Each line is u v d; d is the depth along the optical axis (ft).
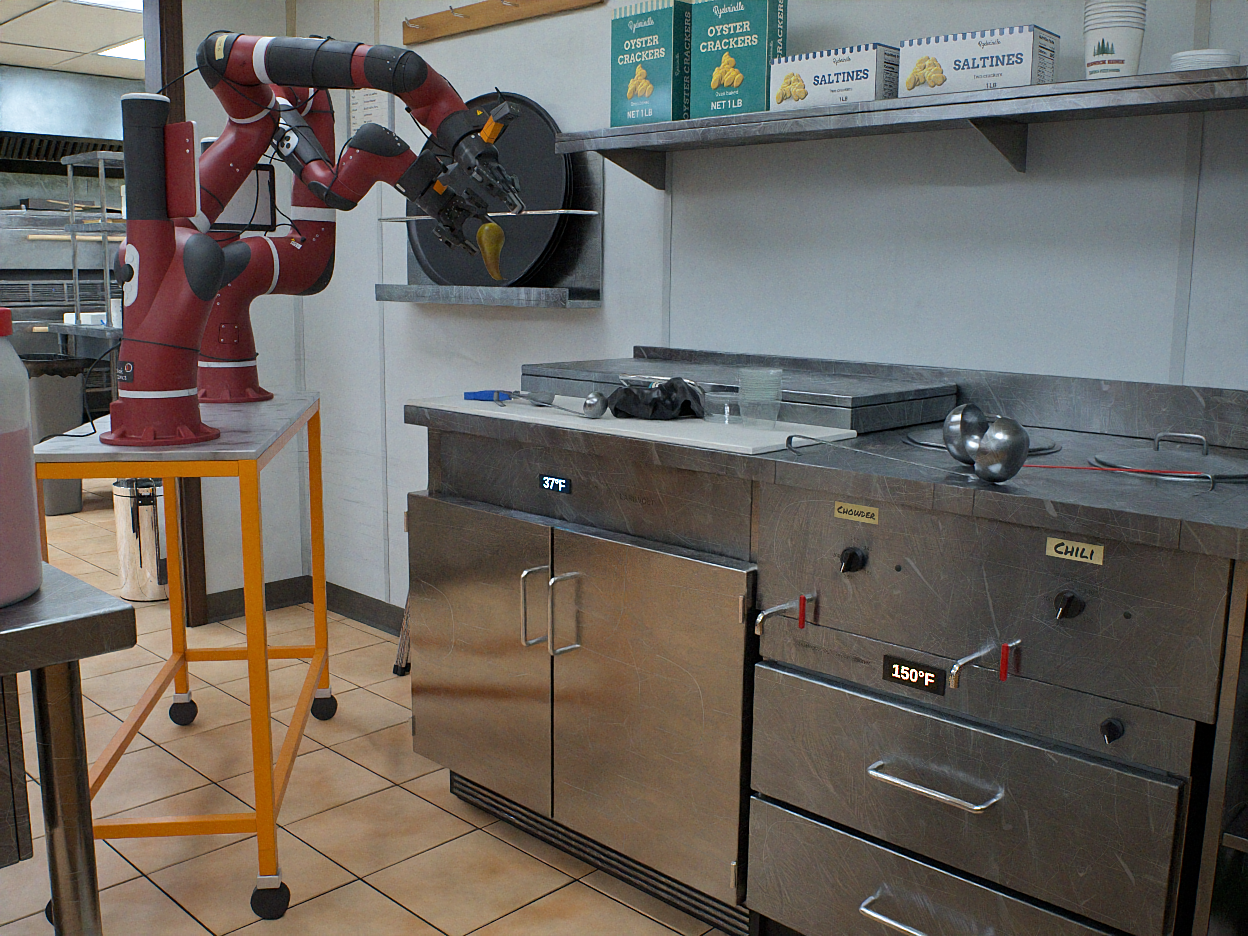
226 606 12.964
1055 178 7.018
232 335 8.788
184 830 6.765
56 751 3.166
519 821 8.023
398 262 11.776
